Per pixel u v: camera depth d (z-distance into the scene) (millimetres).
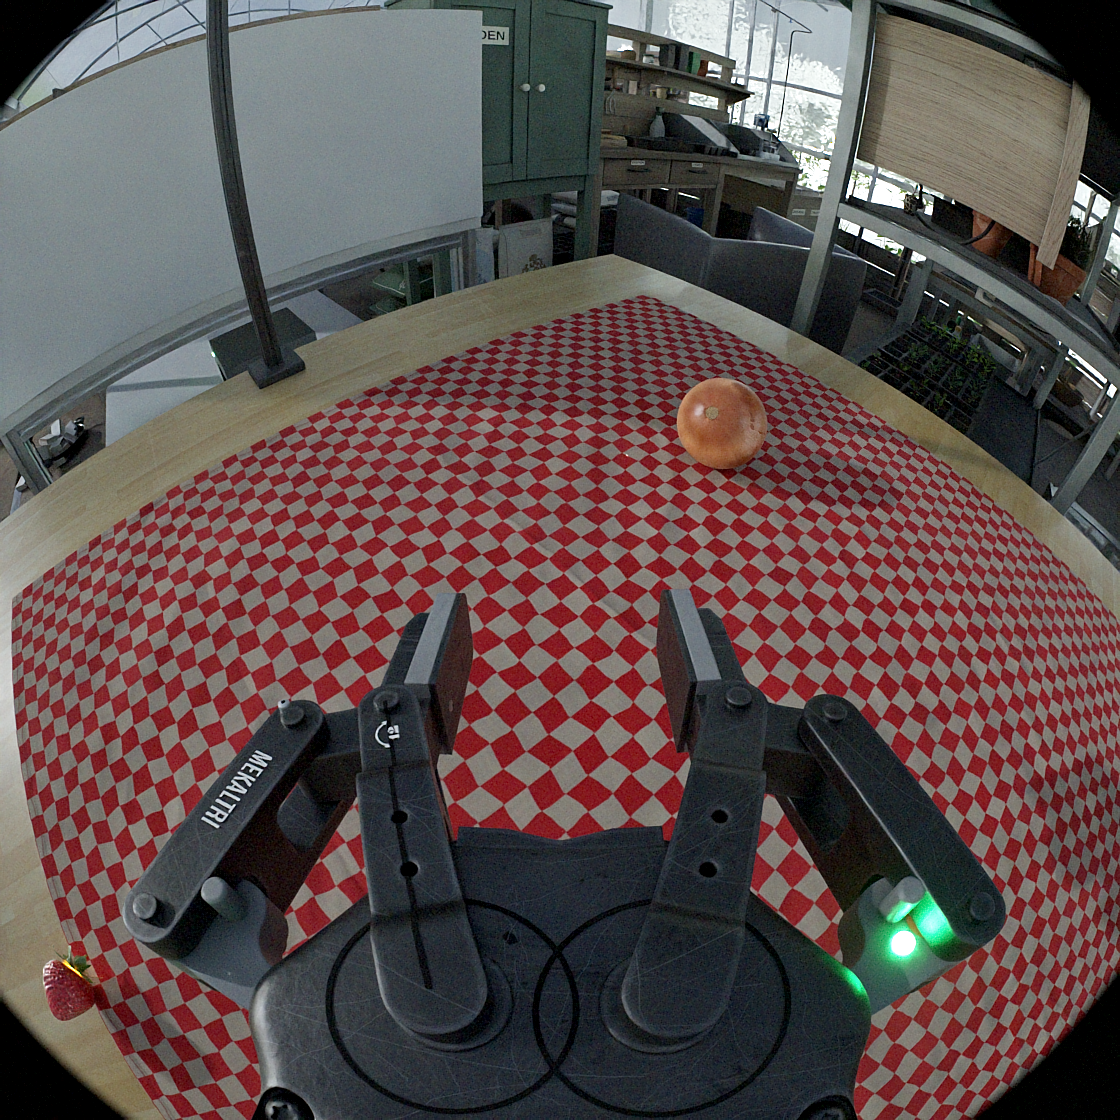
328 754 88
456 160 958
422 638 114
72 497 394
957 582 354
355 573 344
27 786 203
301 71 596
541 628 321
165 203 612
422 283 1933
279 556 351
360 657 302
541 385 504
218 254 762
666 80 2132
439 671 104
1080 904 157
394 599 331
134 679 275
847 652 312
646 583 347
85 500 390
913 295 1314
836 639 319
